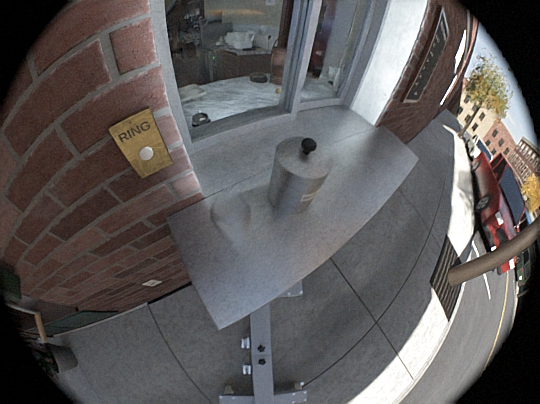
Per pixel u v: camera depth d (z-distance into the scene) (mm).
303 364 815
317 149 328
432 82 747
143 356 684
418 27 210
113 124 153
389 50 420
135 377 529
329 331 962
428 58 364
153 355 716
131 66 117
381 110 660
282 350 882
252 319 848
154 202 331
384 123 794
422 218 1576
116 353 608
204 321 956
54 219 151
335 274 1213
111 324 752
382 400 451
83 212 205
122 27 68
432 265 1234
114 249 341
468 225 1597
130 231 340
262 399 529
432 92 1007
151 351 732
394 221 1520
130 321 827
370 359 783
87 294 381
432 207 1699
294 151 316
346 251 1322
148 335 805
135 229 348
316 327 983
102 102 124
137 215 323
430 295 1043
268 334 802
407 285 1136
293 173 295
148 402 391
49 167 104
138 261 465
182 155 286
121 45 86
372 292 1125
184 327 906
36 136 60
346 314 1033
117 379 431
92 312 496
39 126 58
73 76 65
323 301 1095
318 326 987
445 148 3094
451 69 820
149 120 185
